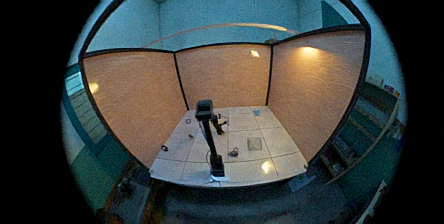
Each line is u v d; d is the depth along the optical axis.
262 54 1.139
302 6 0.896
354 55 0.181
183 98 1.414
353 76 0.224
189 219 0.625
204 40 1.471
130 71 0.438
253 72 1.286
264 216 0.673
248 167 0.660
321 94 0.479
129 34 0.563
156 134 0.761
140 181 0.543
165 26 1.158
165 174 0.566
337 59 0.295
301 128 0.724
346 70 0.258
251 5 1.097
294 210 0.649
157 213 0.521
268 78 1.341
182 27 1.251
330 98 0.406
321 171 0.994
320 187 0.785
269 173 0.595
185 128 1.123
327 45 0.328
